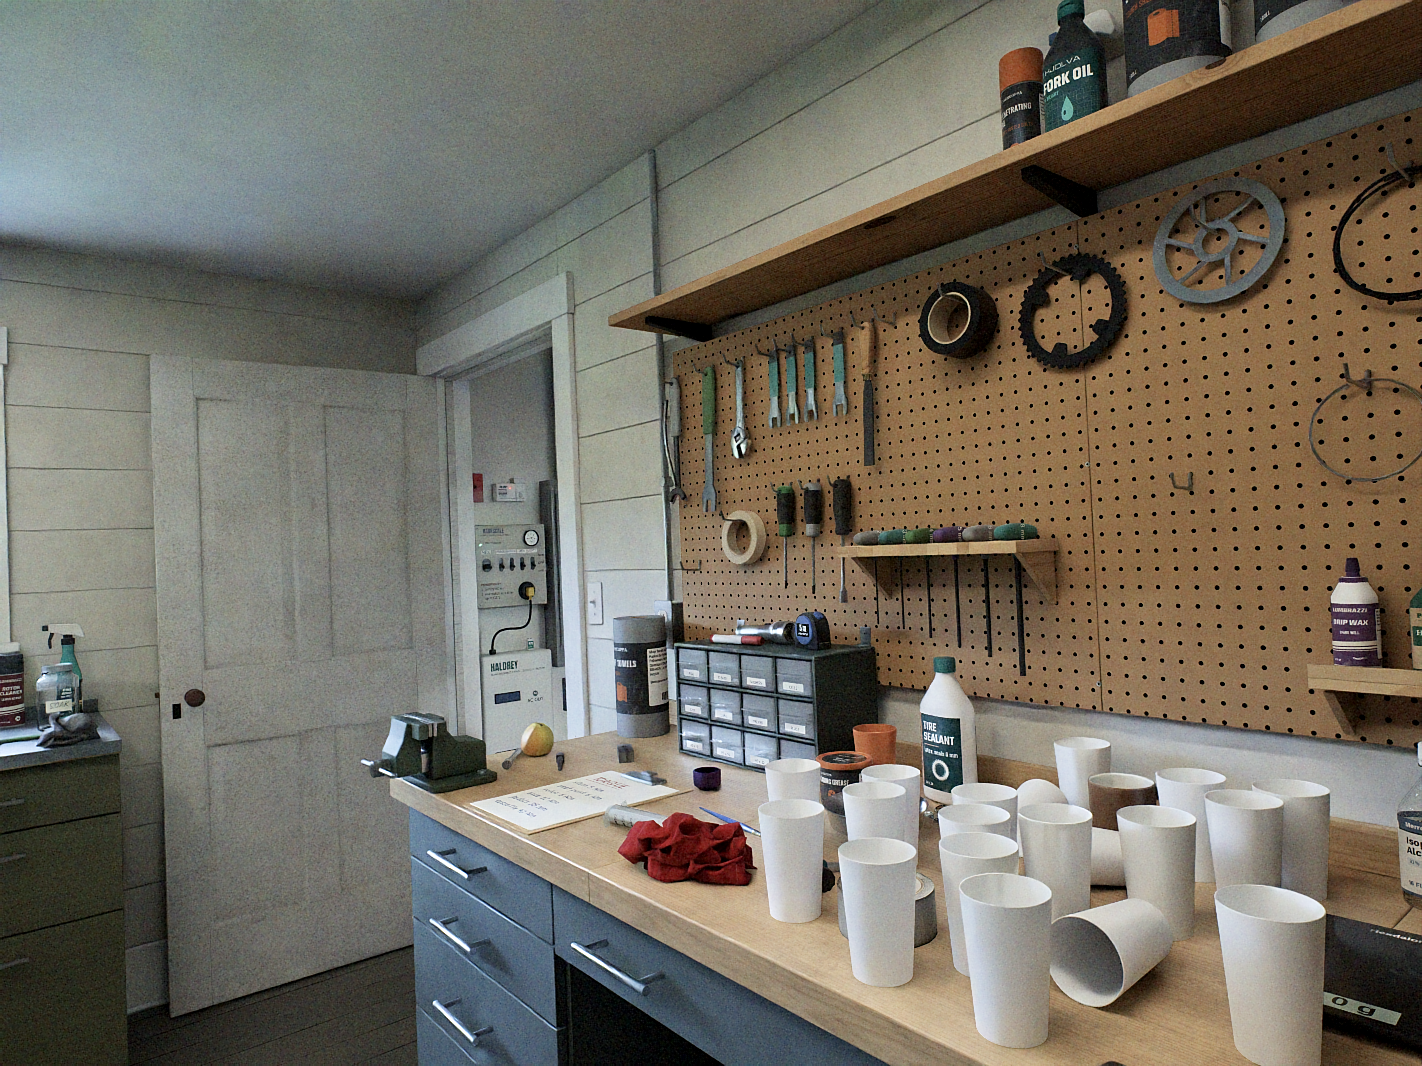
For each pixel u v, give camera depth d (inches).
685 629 81.66
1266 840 37.12
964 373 57.95
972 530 53.14
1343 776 42.97
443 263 116.75
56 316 105.46
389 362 130.21
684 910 40.65
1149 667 49.10
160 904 109.47
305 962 113.22
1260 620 44.78
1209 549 46.58
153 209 95.26
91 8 60.90
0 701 97.59
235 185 90.15
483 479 138.69
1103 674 51.14
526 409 143.91
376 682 119.97
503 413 141.32
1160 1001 31.10
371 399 121.16
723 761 67.66
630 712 78.30
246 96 73.17
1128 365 49.67
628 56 69.67
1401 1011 28.54
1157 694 48.80
